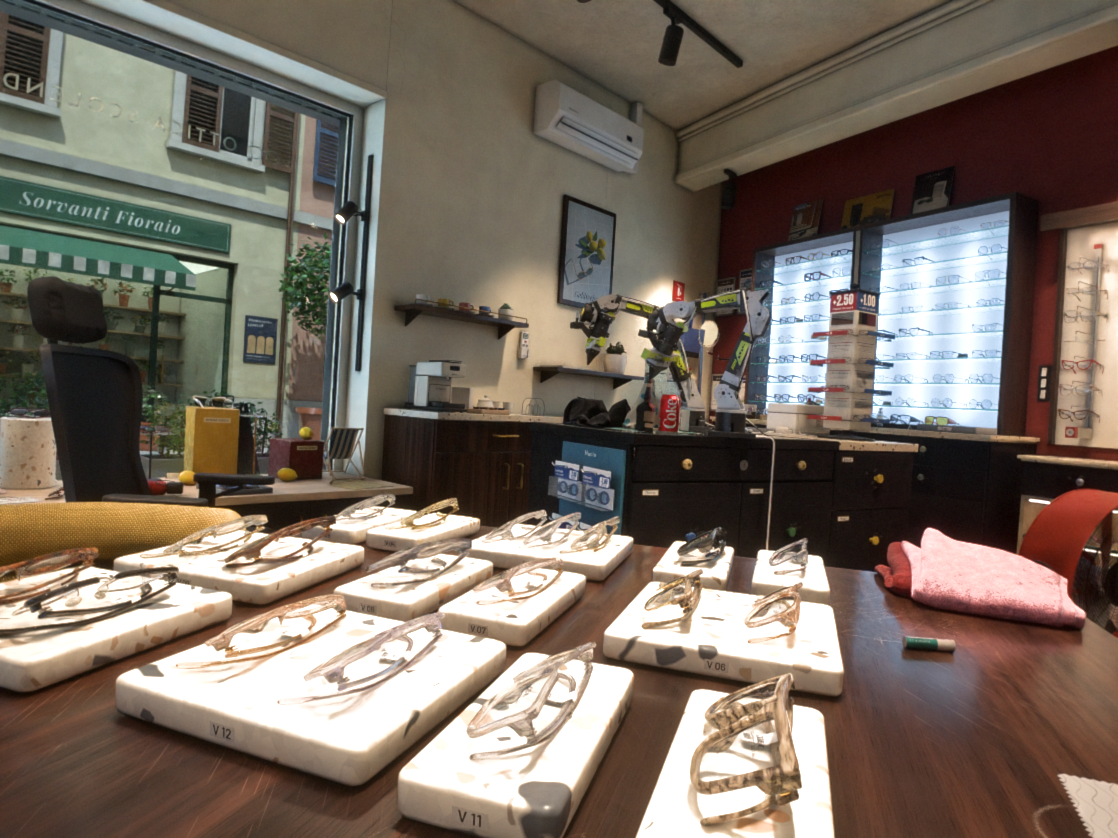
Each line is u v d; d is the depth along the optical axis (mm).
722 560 840
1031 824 341
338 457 3247
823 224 4654
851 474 2401
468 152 3653
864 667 561
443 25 3484
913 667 566
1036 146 3458
